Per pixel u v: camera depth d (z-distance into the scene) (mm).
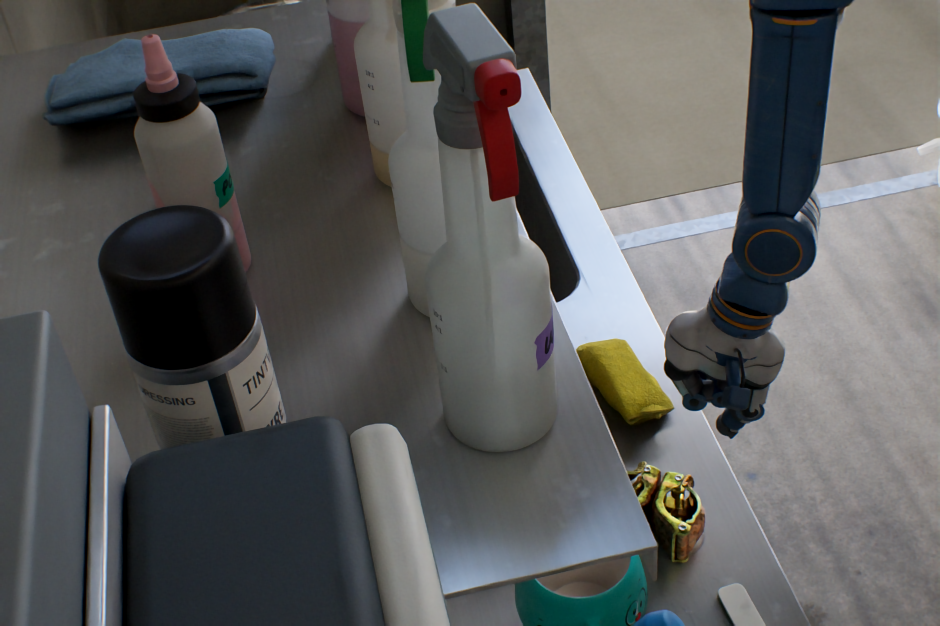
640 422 1415
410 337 806
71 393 448
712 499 1325
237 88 1026
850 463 2520
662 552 1278
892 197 3172
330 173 958
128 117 1050
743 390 1064
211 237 554
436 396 762
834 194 3202
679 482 1289
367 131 999
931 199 3151
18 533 361
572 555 662
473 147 604
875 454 2532
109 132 1035
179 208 573
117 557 431
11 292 881
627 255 3092
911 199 3159
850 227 3095
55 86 1034
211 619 406
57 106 1016
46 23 1536
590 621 1117
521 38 2523
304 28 1143
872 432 2577
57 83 1035
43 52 1154
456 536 679
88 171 992
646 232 3153
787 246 1011
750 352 1104
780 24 902
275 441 465
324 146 988
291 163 974
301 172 963
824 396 2667
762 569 1251
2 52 1268
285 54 1109
